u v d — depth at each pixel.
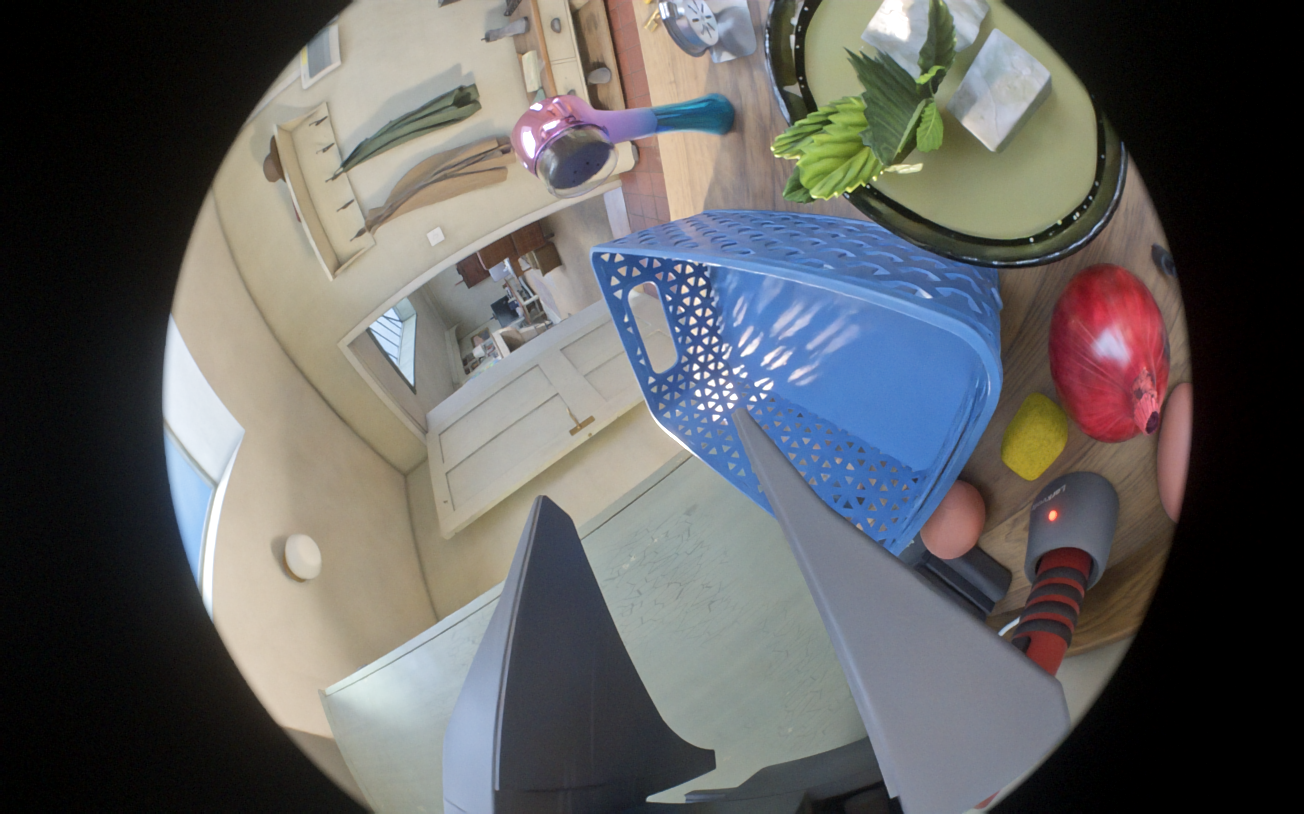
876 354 0.204
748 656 0.300
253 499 0.344
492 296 8.548
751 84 0.140
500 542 1.453
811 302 0.229
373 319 1.212
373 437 1.506
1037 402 0.098
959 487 0.166
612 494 1.588
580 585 0.068
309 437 0.877
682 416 0.351
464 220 1.327
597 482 1.643
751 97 0.149
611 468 1.690
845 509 0.224
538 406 1.805
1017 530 0.142
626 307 0.278
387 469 1.600
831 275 0.093
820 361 0.257
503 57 0.810
